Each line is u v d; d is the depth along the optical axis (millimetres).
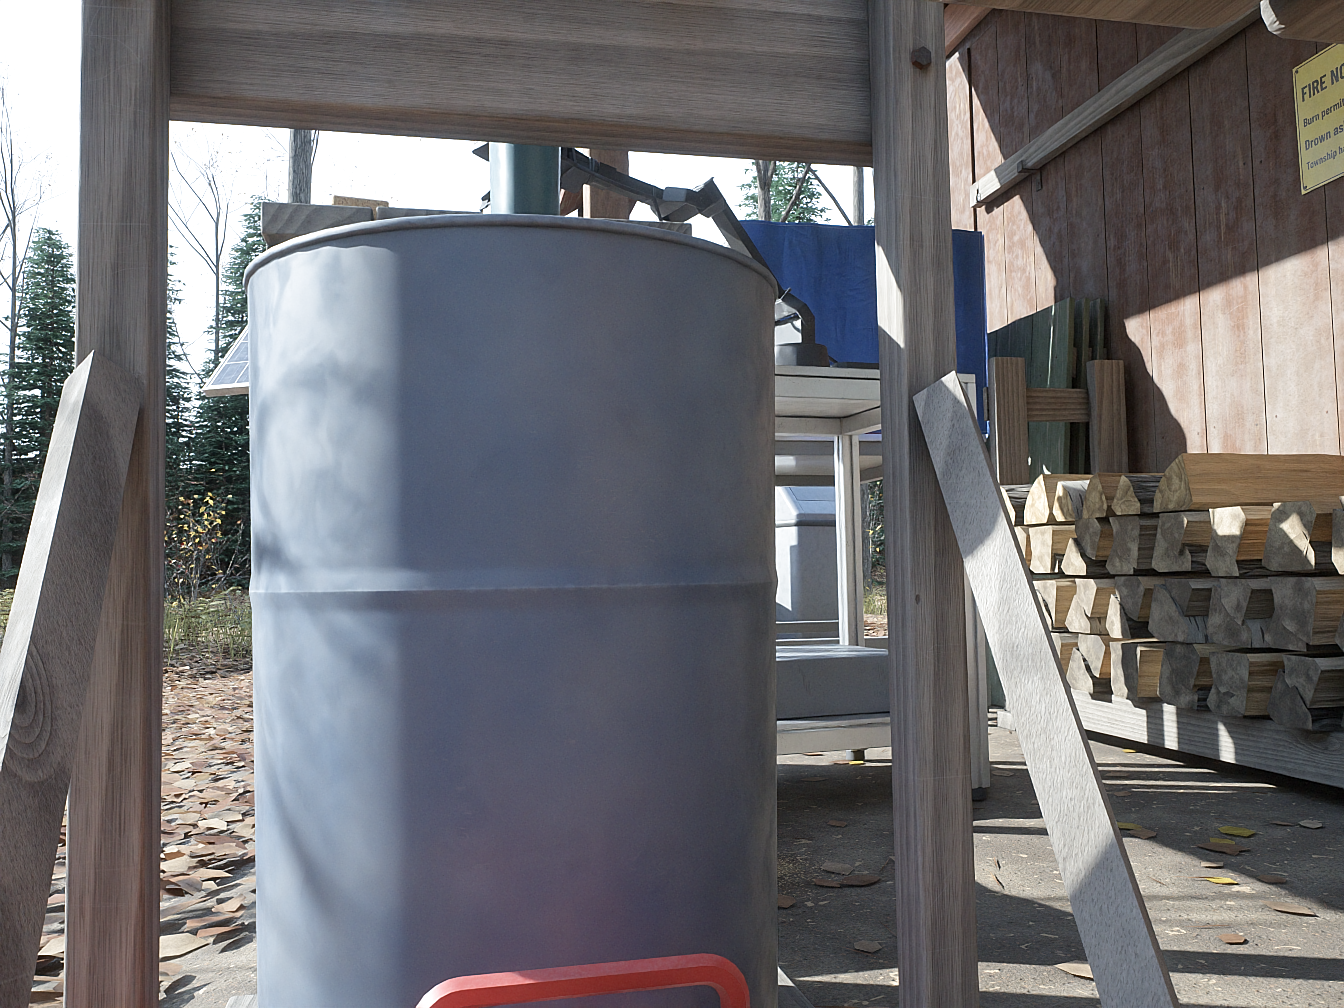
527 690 639
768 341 786
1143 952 453
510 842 633
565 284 655
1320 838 1595
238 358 3940
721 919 695
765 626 761
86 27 561
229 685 5800
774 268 2989
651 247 680
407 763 639
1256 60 2468
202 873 1528
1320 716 1771
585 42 658
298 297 686
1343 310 2234
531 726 638
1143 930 456
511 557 641
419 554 643
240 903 1303
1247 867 1449
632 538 663
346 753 654
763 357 771
